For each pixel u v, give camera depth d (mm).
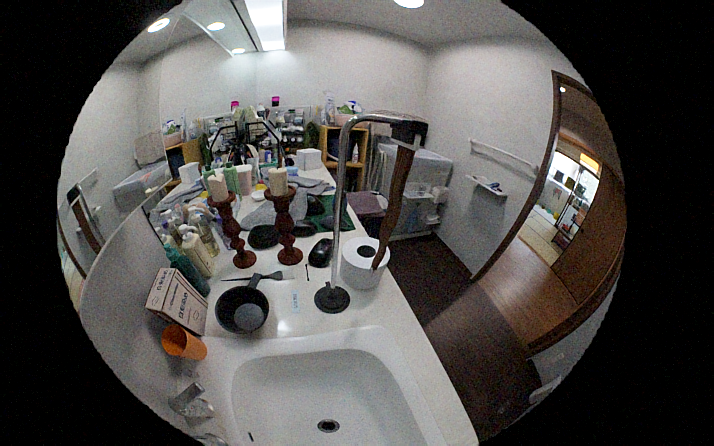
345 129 171
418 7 398
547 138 487
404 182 218
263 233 508
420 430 88
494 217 1061
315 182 950
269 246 518
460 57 826
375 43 1034
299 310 357
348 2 477
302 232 577
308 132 1440
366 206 1423
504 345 654
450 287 1235
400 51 1113
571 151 1385
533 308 843
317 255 478
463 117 1141
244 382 202
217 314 264
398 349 273
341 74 1230
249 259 457
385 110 1419
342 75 1238
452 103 1195
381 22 765
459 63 880
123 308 98
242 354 231
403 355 260
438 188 1509
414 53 1132
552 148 474
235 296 329
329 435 135
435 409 132
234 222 383
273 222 597
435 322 970
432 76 1270
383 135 1511
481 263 1188
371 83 1337
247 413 131
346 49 1055
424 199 1554
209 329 264
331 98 1202
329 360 316
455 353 727
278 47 877
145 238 215
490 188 949
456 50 809
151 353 105
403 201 1496
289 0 395
